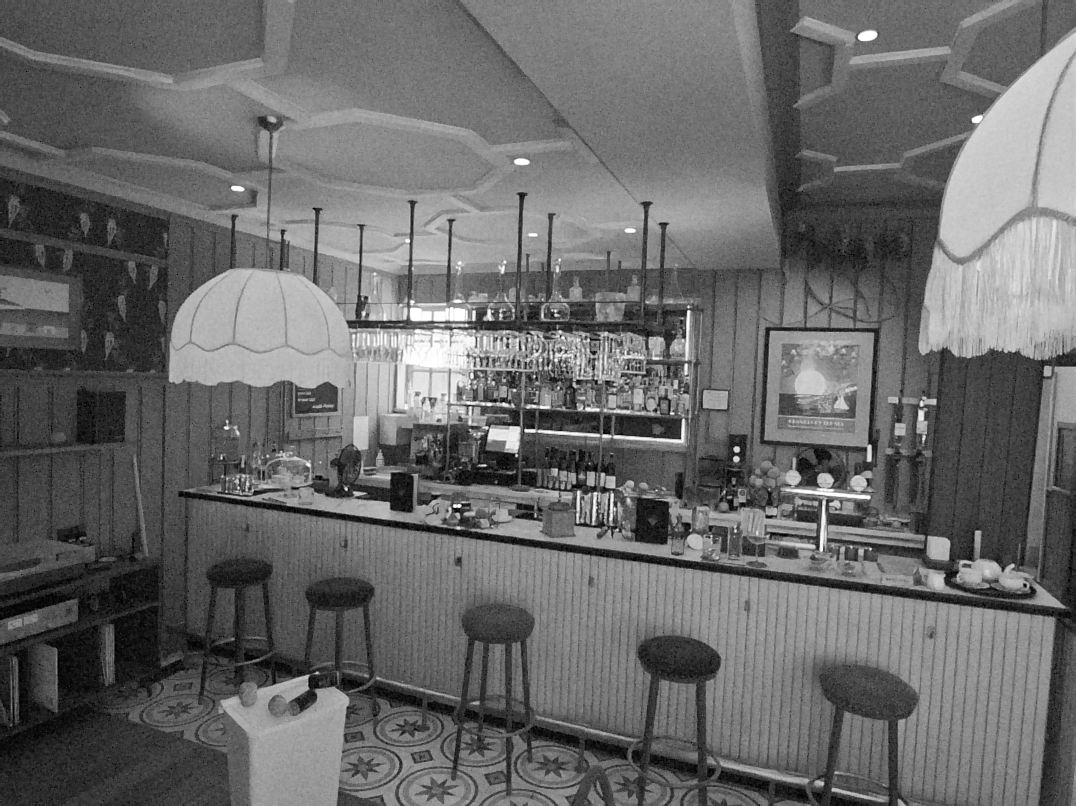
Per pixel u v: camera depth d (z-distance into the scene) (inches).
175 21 76.19
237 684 152.54
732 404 209.33
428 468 223.31
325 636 154.54
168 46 82.35
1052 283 27.05
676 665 103.74
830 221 197.12
